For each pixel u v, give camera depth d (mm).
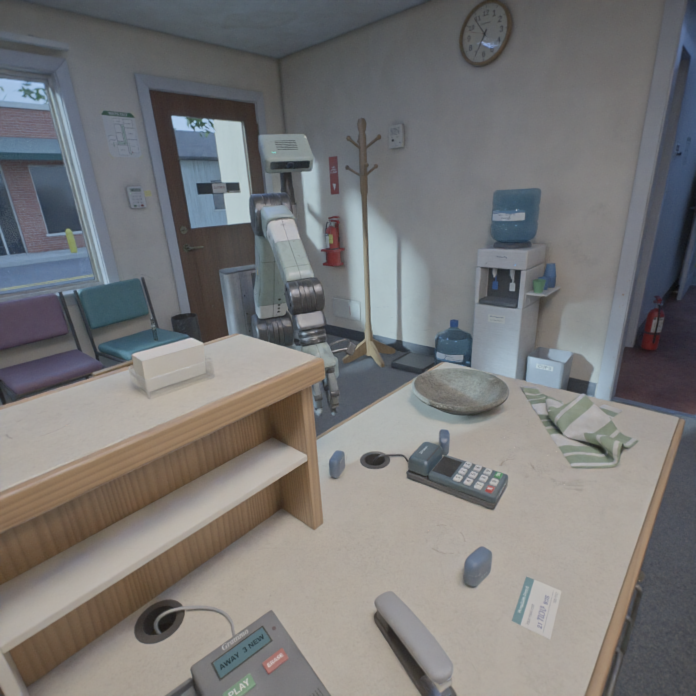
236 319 1390
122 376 666
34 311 2631
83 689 552
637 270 2434
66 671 575
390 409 1212
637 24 2089
